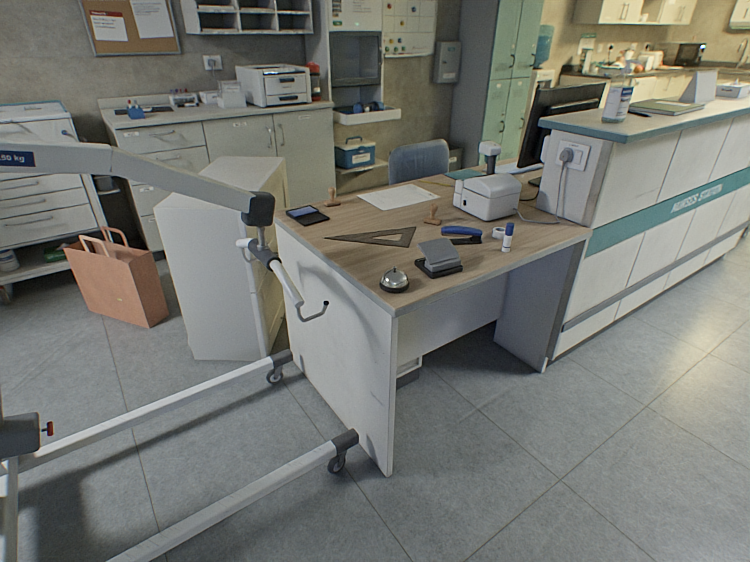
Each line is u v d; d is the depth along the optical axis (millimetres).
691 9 5580
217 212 1659
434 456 1599
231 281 1819
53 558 1287
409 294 1181
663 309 2440
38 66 2488
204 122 2632
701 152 1883
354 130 3857
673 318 2365
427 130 4337
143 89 2825
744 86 2072
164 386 1898
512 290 1979
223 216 1667
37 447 1122
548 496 1466
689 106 1754
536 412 1784
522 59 4051
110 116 2528
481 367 2017
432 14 3793
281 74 2778
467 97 4186
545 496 1466
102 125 2781
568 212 1632
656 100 1890
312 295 1596
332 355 1607
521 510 1424
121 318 2311
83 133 2742
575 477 1529
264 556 1295
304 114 2974
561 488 1492
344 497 1458
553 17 4672
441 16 3871
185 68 2910
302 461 1409
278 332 2235
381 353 1274
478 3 3783
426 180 2046
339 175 3968
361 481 1510
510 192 1603
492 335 2225
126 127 2396
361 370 1430
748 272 2815
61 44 2504
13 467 1333
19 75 2458
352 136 3872
